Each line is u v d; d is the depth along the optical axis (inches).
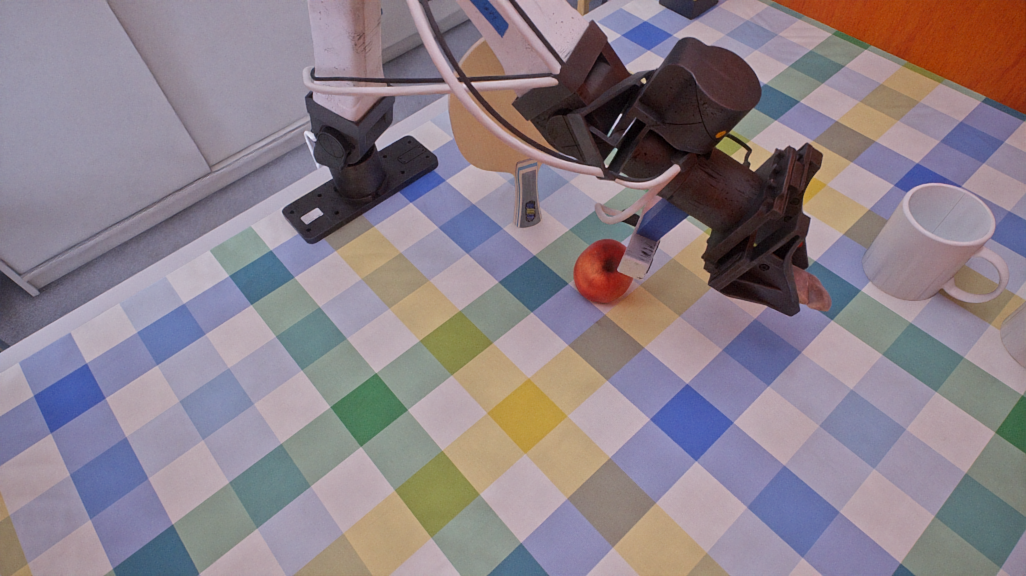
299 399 24.04
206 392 24.40
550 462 22.14
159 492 22.17
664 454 22.12
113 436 23.50
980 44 31.09
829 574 19.64
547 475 21.88
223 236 29.26
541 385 23.90
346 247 28.36
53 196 66.01
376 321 25.95
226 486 22.18
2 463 23.08
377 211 29.57
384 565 20.41
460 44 95.63
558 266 27.18
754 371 23.83
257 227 29.33
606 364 24.30
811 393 23.20
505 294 26.44
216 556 20.82
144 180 71.75
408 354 24.97
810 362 23.94
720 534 20.48
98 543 21.24
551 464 22.10
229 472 22.48
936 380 23.27
